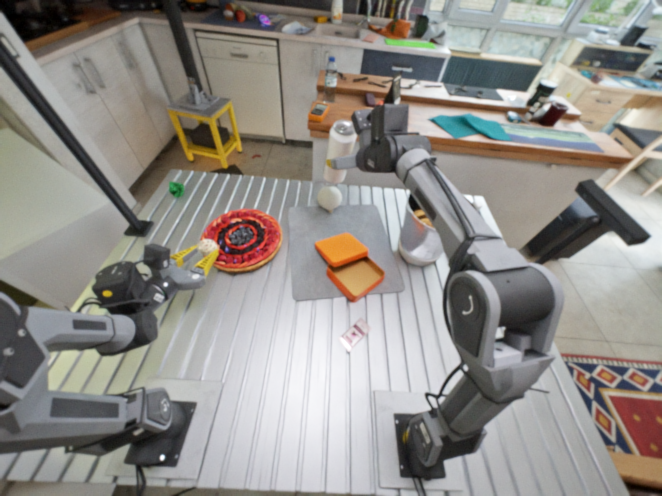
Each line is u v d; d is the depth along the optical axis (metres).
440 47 1.917
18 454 0.448
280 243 0.744
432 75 1.974
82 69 1.417
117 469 0.435
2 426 0.191
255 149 2.467
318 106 1.234
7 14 1.326
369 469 0.471
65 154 1.290
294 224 0.825
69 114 1.304
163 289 0.511
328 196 0.817
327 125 1.175
